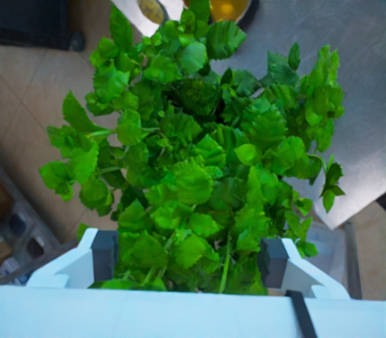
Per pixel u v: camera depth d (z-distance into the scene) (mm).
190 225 129
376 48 603
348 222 1480
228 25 205
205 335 91
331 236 1383
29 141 2313
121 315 95
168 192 166
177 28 184
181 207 128
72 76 2025
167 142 207
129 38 176
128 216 209
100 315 95
